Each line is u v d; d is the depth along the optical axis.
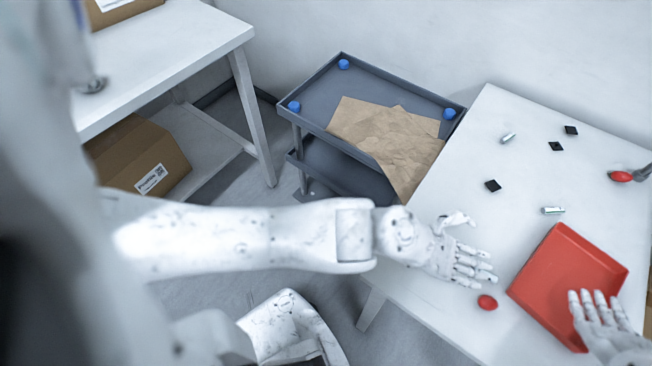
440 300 0.603
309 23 1.303
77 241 0.098
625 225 0.714
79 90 0.693
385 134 0.944
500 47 0.921
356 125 0.962
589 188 0.770
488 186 0.748
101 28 0.856
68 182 0.101
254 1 1.410
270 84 1.796
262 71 1.755
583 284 0.629
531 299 0.608
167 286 1.282
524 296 0.611
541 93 0.940
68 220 0.094
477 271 0.580
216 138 1.426
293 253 0.384
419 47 1.077
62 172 0.099
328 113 0.990
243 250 0.363
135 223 0.332
